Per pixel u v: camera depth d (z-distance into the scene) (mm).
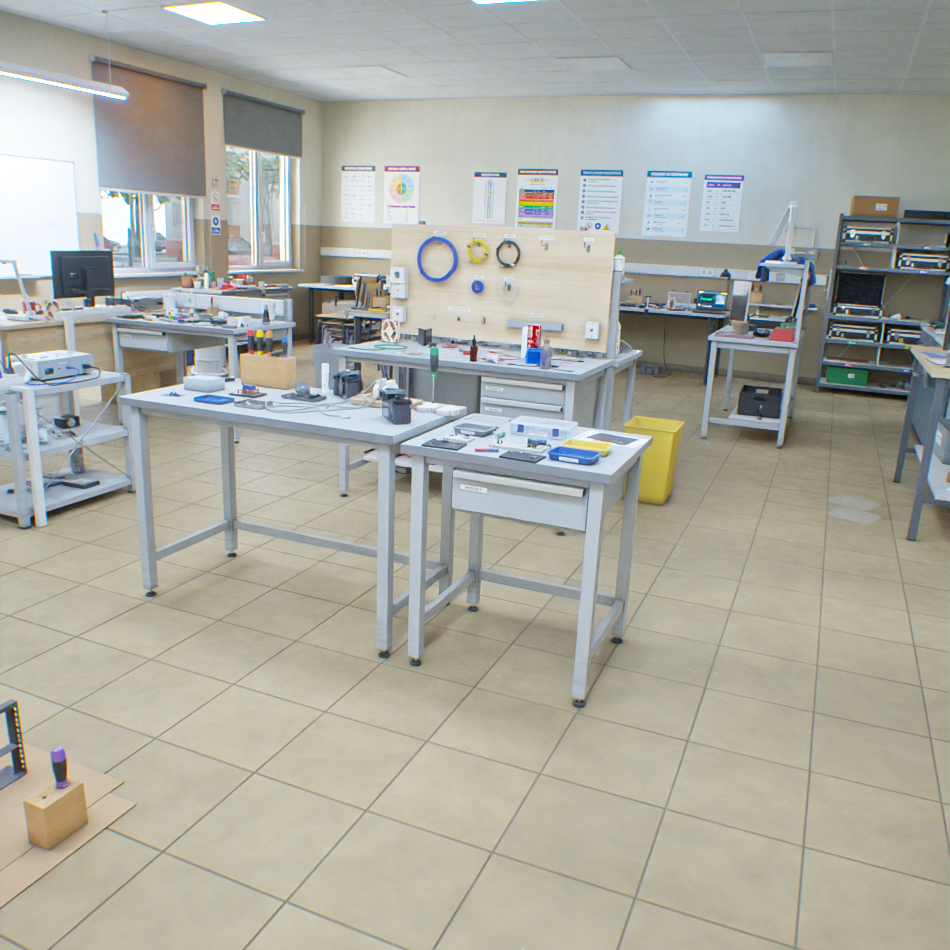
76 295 5689
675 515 4368
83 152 7389
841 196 8556
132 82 7752
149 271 8507
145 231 8381
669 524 4220
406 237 4498
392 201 10523
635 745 2319
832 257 8726
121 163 7782
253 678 2575
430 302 4532
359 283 7344
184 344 5622
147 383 6318
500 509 2463
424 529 2584
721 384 8834
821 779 2195
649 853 1901
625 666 2761
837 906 1754
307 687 2540
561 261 4200
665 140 9100
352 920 1669
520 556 3695
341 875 1789
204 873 1771
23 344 5111
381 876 1792
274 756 2196
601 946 1632
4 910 1633
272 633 2873
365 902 1717
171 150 8339
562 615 3124
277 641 2818
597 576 2400
